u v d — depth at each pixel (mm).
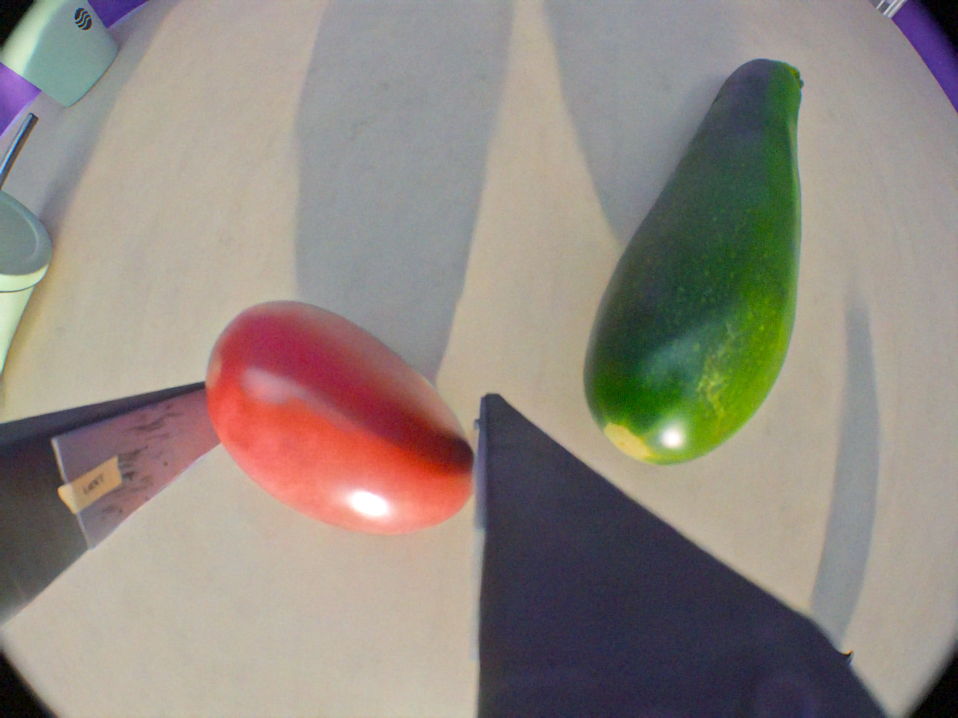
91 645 95
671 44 140
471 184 126
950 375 117
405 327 120
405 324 120
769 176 78
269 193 127
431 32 139
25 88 137
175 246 124
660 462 78
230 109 134
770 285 67
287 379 67
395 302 121
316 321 80
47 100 153
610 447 115
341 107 132
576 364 118
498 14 141
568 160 128
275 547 109
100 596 102
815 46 151
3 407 113
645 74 136
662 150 130
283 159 129
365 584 108
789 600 104
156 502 110
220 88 137
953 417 113
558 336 119
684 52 140
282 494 73
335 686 101
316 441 67
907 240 128
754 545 109
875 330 120
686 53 140
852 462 112
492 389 117
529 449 55
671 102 134
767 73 97
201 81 139
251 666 101
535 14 141
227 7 150
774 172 79
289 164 129
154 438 63
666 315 70
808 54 148
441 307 120
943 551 100
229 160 130
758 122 88
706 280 69
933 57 158
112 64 150
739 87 99
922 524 105
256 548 109
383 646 105
